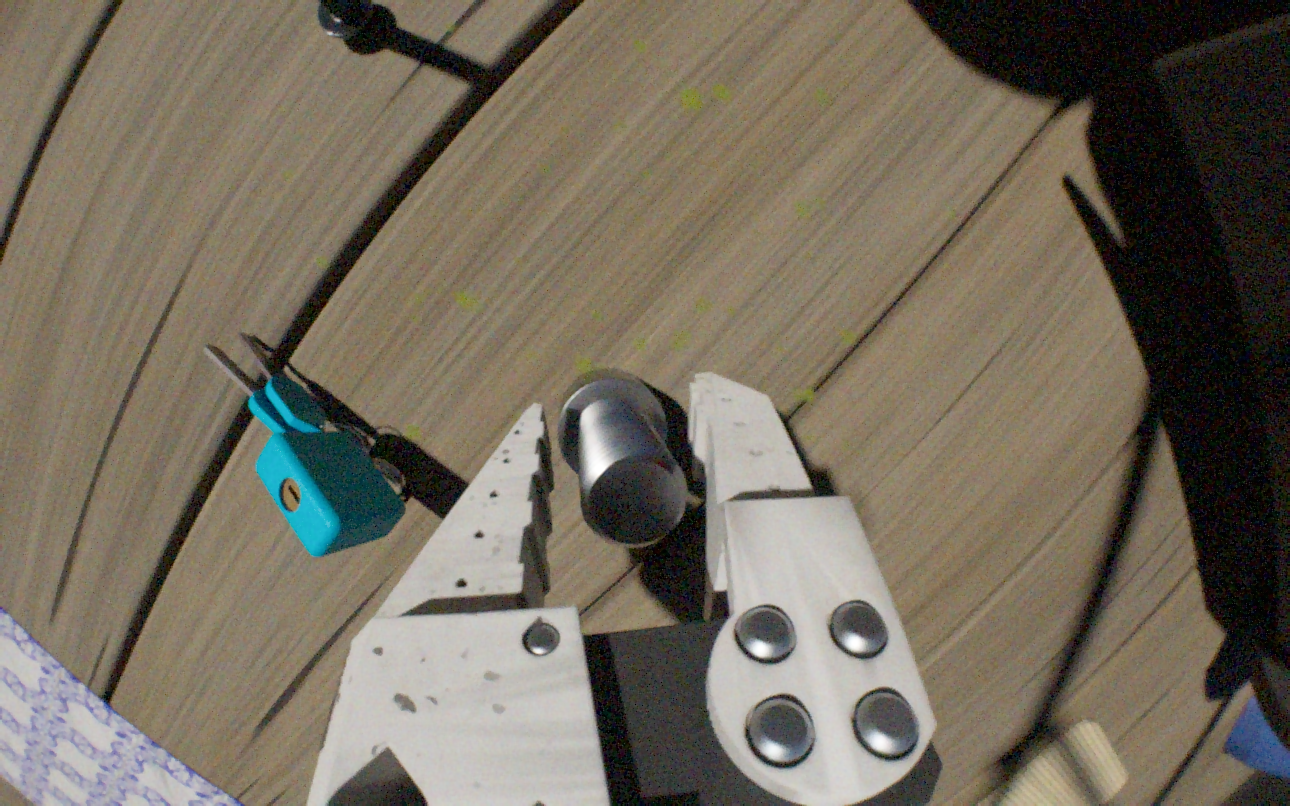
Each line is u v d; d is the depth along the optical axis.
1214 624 0.177
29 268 0.132
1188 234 0.118
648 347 0.140
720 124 0.121
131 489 0.157
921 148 0.119
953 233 0.127
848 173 0.123
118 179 0.125
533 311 0.137
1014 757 0.199
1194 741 0.214
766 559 0.051
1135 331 0.131
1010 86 0.111
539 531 0.084
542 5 0.113
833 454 0.148
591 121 0.122
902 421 0.144
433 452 0.150
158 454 0.153
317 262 0.134
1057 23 0.102
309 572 0.164
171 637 0.178
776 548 0.052
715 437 0.086
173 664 0.183
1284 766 0.172
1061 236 0.124
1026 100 0.112
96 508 0.160
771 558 0.051
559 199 0.128
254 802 0.212
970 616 0.171
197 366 0.143
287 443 0.110
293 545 0.161
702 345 0.139
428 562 0.071
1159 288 0.126
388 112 0.121
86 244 0.131
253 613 0.171
